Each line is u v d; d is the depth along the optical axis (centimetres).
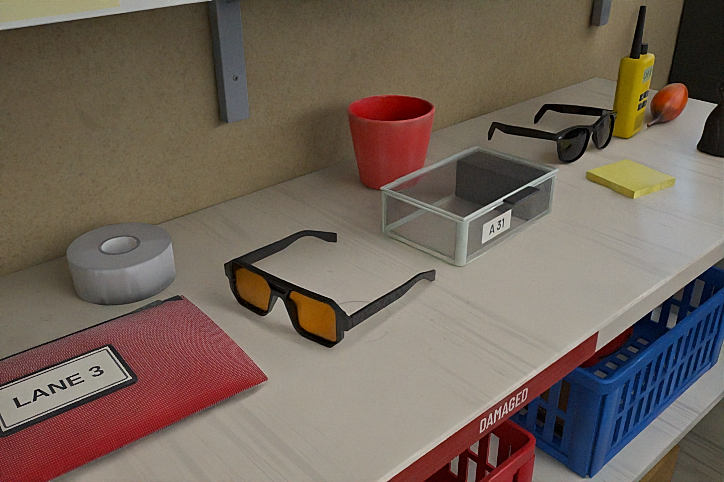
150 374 53.5
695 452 142.1
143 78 74.2
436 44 102.0
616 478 99.9
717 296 109.6
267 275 61.6
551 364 58.7
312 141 92.8
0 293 68.4
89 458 47.6
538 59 119.9
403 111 91.8
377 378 56.9
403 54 98.3
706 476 142.0
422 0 97.1
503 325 63.1
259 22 81.2
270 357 59.3
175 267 72.5
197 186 83.4
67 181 72.7
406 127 83.1
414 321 63.8
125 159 76.1
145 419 50.3
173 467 48.7
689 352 111.0
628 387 97.9
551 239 77.2
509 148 101.2
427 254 74.5
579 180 91.1
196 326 59.9
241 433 51.5
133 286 66.0
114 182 76.2
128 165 76.6
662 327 128.0
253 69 82.9
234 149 85.0
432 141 103.9
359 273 71.2
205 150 82.4
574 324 63.2
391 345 60.7
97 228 71.9
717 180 90.8
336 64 91.0
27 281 70.3
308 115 90.8
